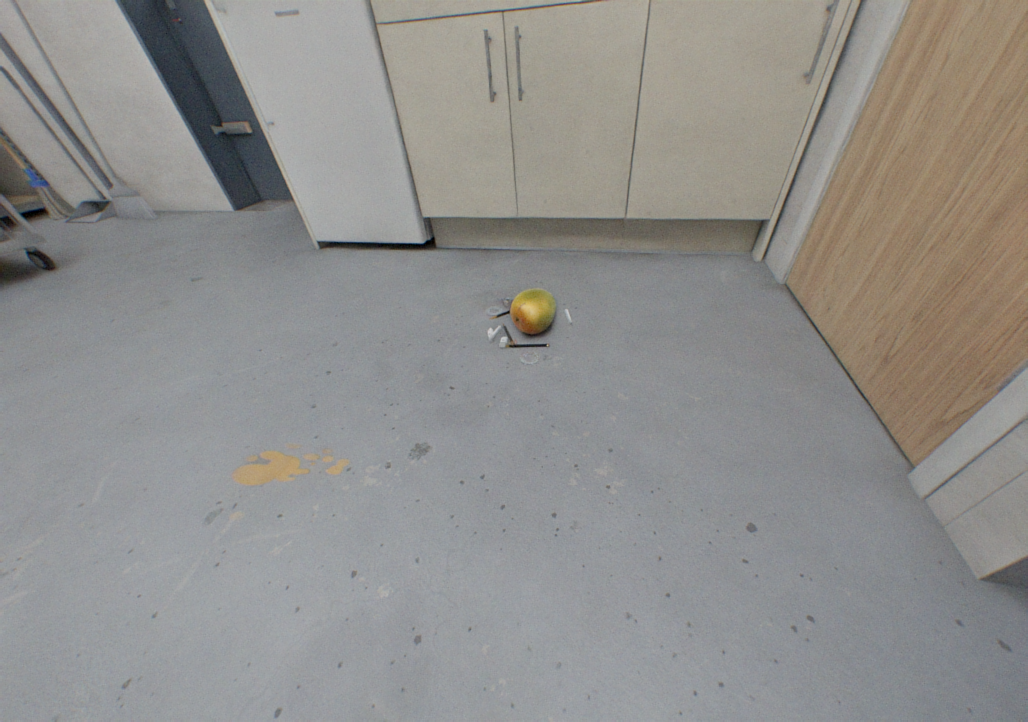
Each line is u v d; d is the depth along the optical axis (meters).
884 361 0.742
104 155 2.123
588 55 1.061
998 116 0.562
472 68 1.137
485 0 1.030
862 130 0.878
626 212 1.319
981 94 0.593
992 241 0.554
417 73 1.175
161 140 2.121
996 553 0.498
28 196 2.583
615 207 1.315
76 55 1.909
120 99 2.013
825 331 0.948
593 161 1.235
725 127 1.103
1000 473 0.502
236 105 2.103
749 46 0.982
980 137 0.588
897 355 0.711
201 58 1.980
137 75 1.911
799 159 1.117
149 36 1.823
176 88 1.953
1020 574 0.490
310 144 1.388
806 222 1.073
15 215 1.547
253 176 2.371
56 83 2.029
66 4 1.763
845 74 0.949
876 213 0.805
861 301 0.825
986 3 0.599
